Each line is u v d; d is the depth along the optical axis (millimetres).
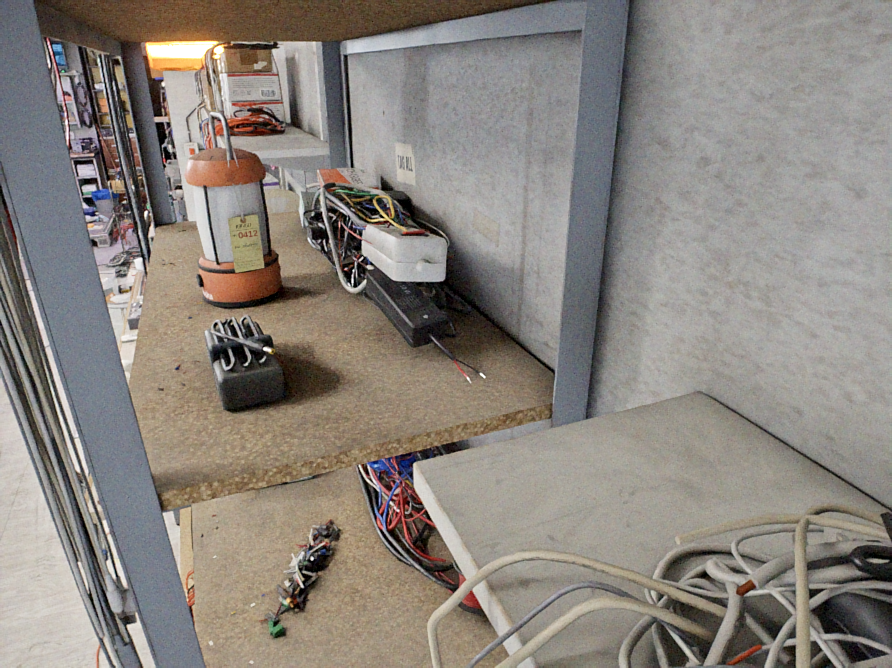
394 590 755
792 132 312
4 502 2708
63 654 1991
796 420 340
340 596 746
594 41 401
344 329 672
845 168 289
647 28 397
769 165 329
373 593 750
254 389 509
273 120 1699
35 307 4996
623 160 443
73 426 3305
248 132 1472
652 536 276
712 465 326
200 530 853
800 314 326
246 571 783
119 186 5230
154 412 510
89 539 426
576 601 243
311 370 581
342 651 674
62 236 324
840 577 199
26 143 301
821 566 215
